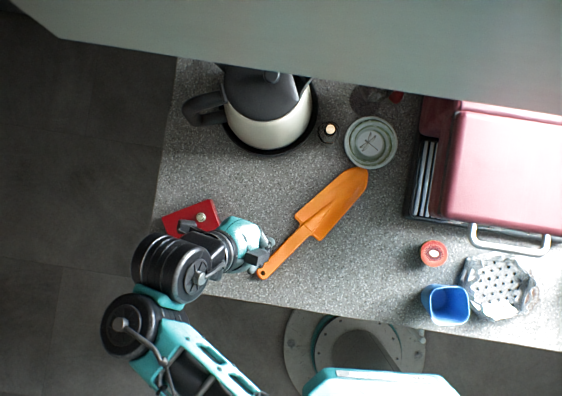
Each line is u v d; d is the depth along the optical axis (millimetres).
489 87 450
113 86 1943
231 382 586
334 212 1008
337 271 1016
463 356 1913
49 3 413
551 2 281
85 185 1938
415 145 991
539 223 732
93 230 1935
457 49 372
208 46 461
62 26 470
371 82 493
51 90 1945
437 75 440
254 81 799
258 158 1022
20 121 1945
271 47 435
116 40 488
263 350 1921
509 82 428
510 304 994
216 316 1925
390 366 1369
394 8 320
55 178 1939
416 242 1016
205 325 1925
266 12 360
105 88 1944
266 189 1020
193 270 642
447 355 1914
